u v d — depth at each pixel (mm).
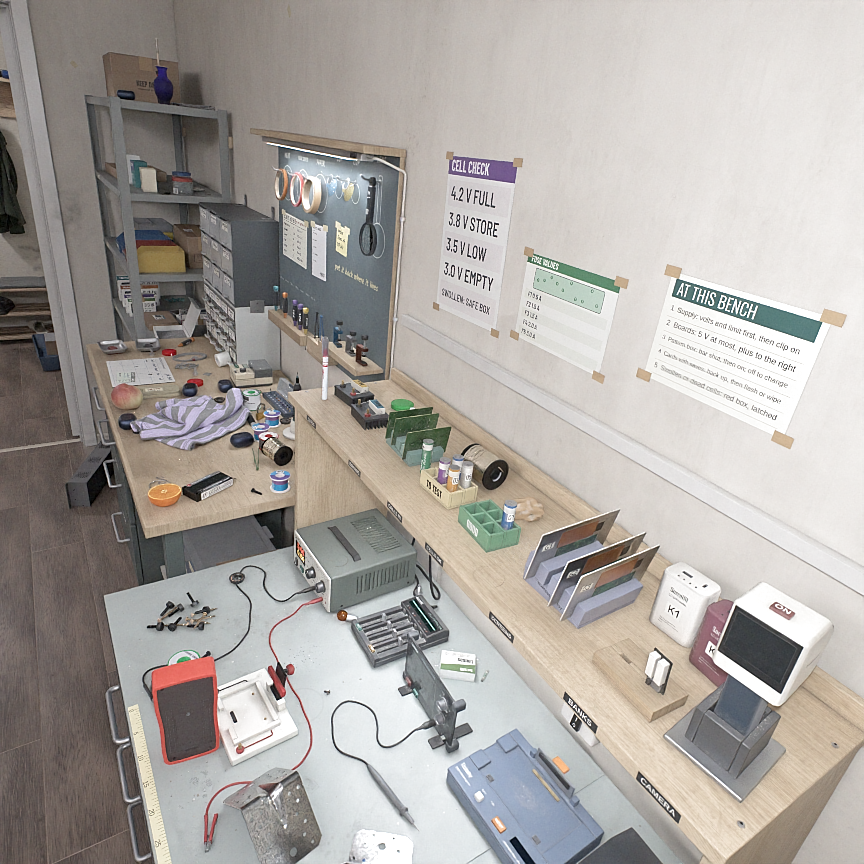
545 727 1110
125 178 2191
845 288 635
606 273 898
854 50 597
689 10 732
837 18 605
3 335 4614
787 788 586
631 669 681
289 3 1701
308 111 1704
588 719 643
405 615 1296
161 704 915
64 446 3335
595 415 959
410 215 1333
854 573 655
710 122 730
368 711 1102
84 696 1951
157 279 2389
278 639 1234
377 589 1356
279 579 1396
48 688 1965
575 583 768
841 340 645
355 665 1194
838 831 730
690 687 687
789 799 576
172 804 920
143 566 2247
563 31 898
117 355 2218
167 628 1230
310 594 1362
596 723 634
